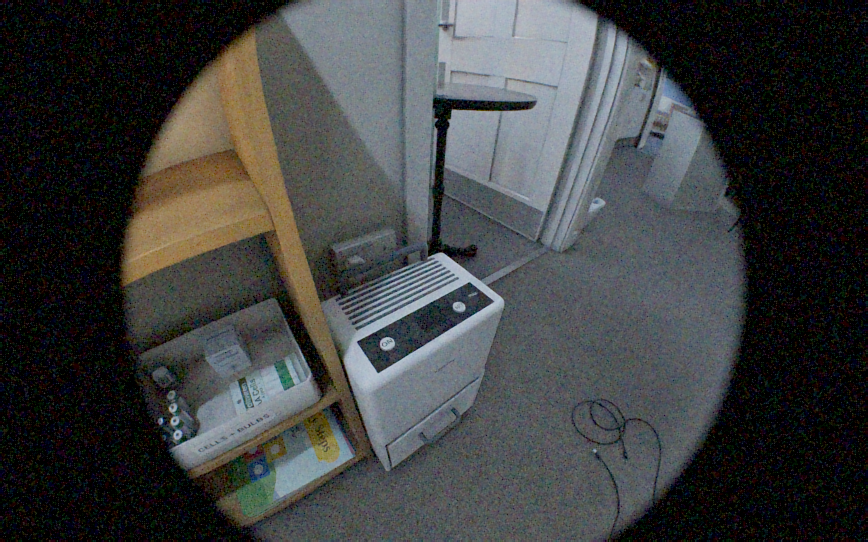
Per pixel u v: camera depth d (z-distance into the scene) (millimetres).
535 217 1470
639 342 1037
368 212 594
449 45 1400
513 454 724
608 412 818
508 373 918
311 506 599
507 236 1581
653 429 766
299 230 517
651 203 2164
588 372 930
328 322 439
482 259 1399
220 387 413
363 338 416
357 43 393
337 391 430
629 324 1109
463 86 924
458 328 447
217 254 419
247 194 241
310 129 429
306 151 445
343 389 428
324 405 423
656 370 938
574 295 1230
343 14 353
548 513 612
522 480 673
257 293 505
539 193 1392
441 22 1363
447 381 534
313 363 467
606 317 1135
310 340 482
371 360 388
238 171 286
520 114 1295
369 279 708
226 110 280
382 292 494
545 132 1241
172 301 405
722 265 1526
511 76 1229
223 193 242
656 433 754
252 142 180
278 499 532
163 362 400
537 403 840
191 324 447
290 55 348
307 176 470
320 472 583
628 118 3122
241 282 472
